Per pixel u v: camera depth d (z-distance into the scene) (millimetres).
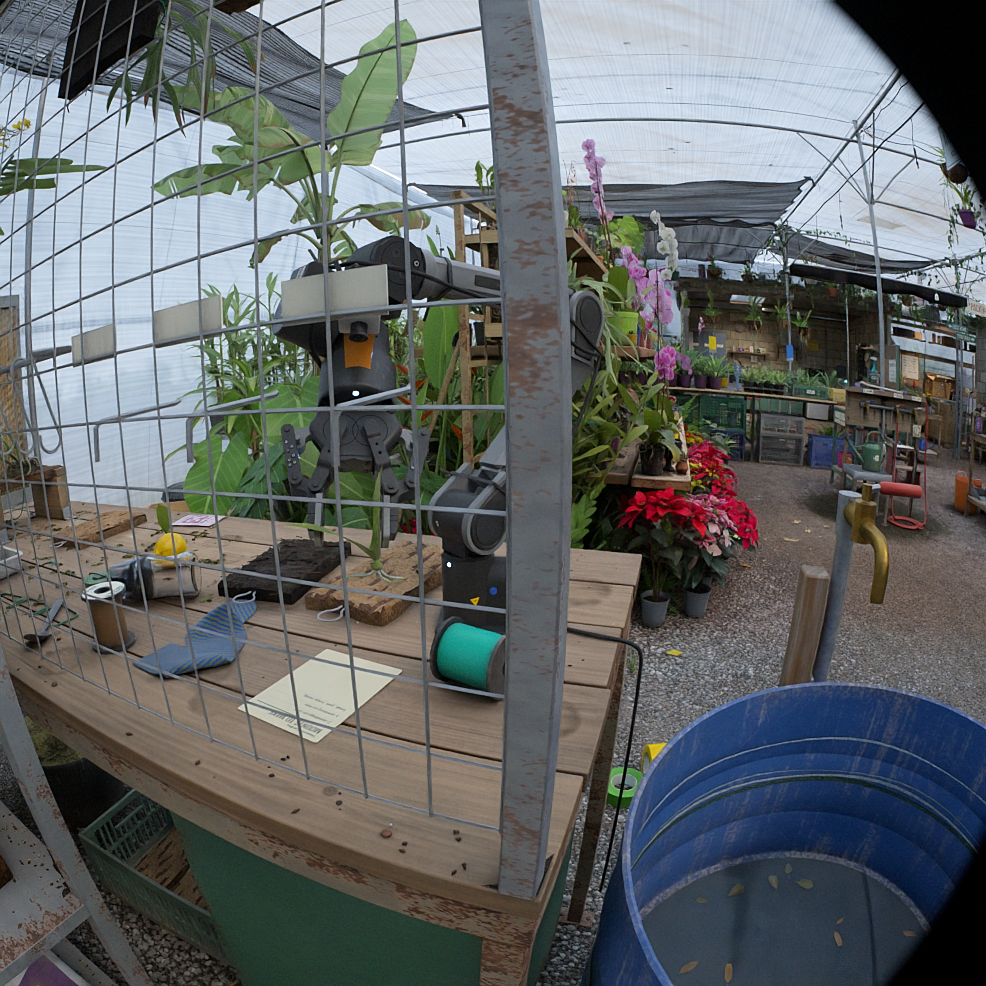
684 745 568
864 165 3226
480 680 545
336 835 389
